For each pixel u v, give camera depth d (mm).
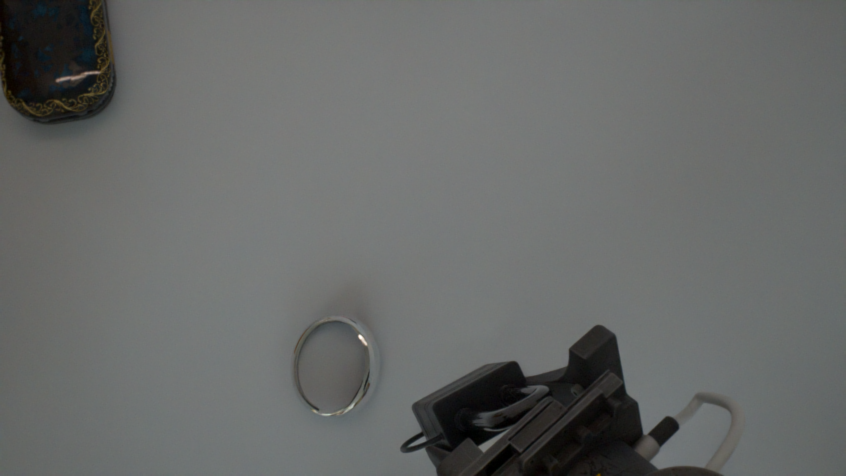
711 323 691
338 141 716
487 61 727
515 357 687
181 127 718
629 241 702
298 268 699
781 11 734
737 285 696
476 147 715
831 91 722
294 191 709
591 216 705
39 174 712
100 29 699
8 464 674
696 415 679
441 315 693
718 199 708
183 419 680
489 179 711
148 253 701
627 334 690
